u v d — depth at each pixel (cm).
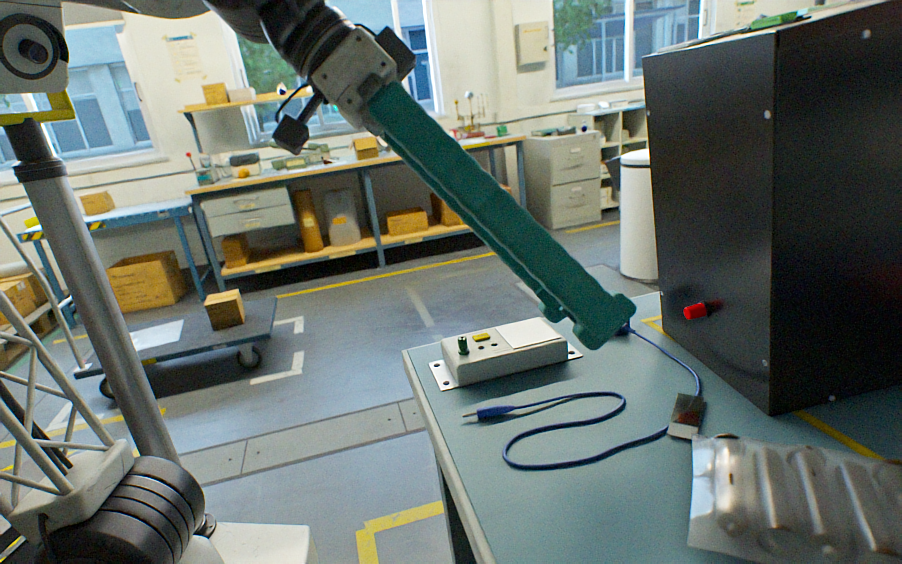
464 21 397.4
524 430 52.4
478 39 404.2
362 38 39.5
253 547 87.7
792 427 47.3
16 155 66.0
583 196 403.6
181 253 408.0
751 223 44.2
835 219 41.9
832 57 37.2
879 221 42.3
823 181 40.6
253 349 244.4
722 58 42.4
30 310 344.8
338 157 402.9
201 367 258.2
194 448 192.0
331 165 345.5
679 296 60.8
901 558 31.2
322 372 235.0
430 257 384.8
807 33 36.4
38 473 78.6
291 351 261.3
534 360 62.6
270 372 242.3
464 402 58.7
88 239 72.3
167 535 61.2
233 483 169.7
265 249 387.4
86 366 228.3
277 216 344.0
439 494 151.8
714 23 444.9
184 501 65.9
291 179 339.4
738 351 51.3
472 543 43.0
